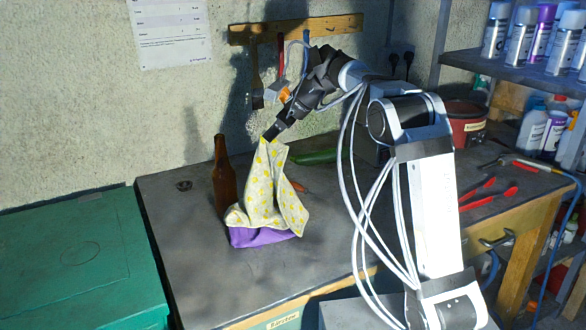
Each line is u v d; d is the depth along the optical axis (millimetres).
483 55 1461
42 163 1059
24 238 909
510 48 1311
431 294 504
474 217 974
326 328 668
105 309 721
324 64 718
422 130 514
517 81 1258
